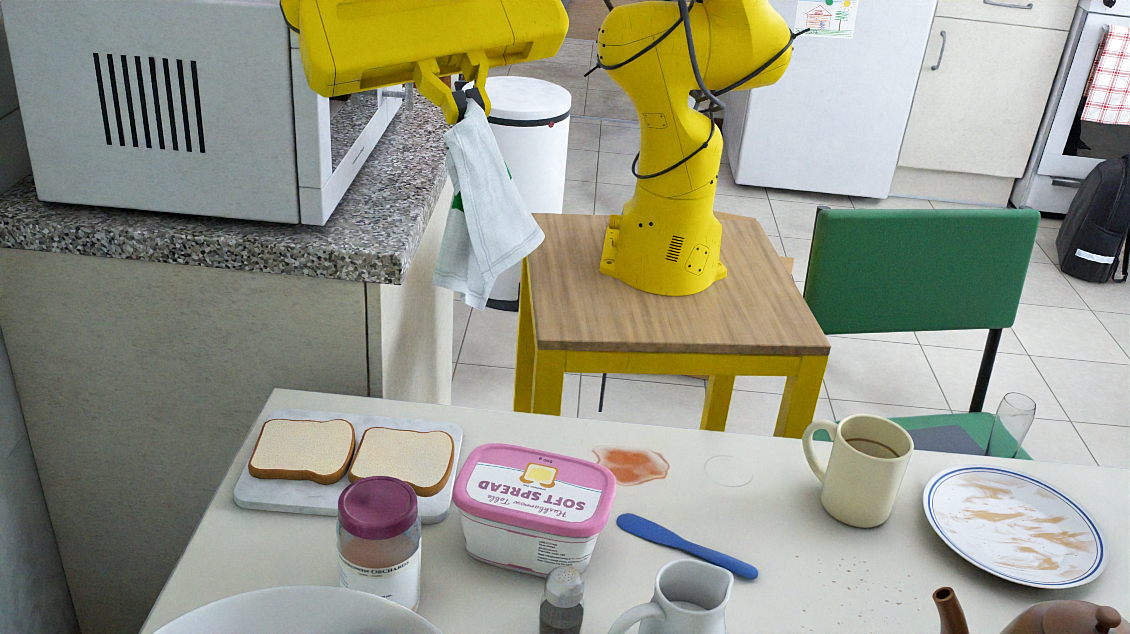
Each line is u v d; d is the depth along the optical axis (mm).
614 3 6365
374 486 845
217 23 1037
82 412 1292
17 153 1219
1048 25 3420
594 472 954
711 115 1316
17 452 1298
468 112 688
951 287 1609
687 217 1327
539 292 1350
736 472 1093
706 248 1373
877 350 2812
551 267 1416
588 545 905
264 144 1105
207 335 1217
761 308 1360
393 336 1281
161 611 858
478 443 1103
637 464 1091
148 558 1423
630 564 957
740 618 907
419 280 1447
